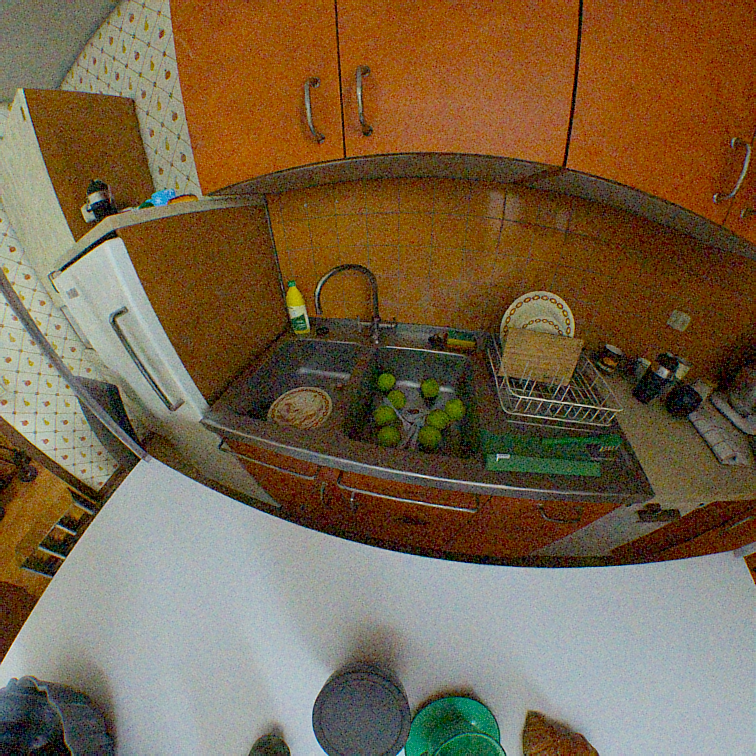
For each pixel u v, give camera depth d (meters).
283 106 0.274
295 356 0.929
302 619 0.251
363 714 0.118
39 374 0.721
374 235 0.693
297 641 0.226
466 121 0.251
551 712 0.121
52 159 0.261
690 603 0.148
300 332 0.910
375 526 0.847
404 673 0.194
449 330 0.814
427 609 0.260
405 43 0.179
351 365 0.901
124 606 0.211
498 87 0.199
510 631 0.218
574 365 0.558
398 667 0.201
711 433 0.361
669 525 0.506
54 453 0.809
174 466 1.376
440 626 0.240
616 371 0.661
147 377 0.455
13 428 0.574
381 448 0.492
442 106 0.243
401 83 0.228
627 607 0.191
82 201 0.415
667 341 0.574
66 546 0.708
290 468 0.644
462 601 0.263
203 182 0.391
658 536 0.538
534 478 0.407
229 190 0.433
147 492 0.390
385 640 0.230
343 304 0.894
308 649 0.219
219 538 0.337
